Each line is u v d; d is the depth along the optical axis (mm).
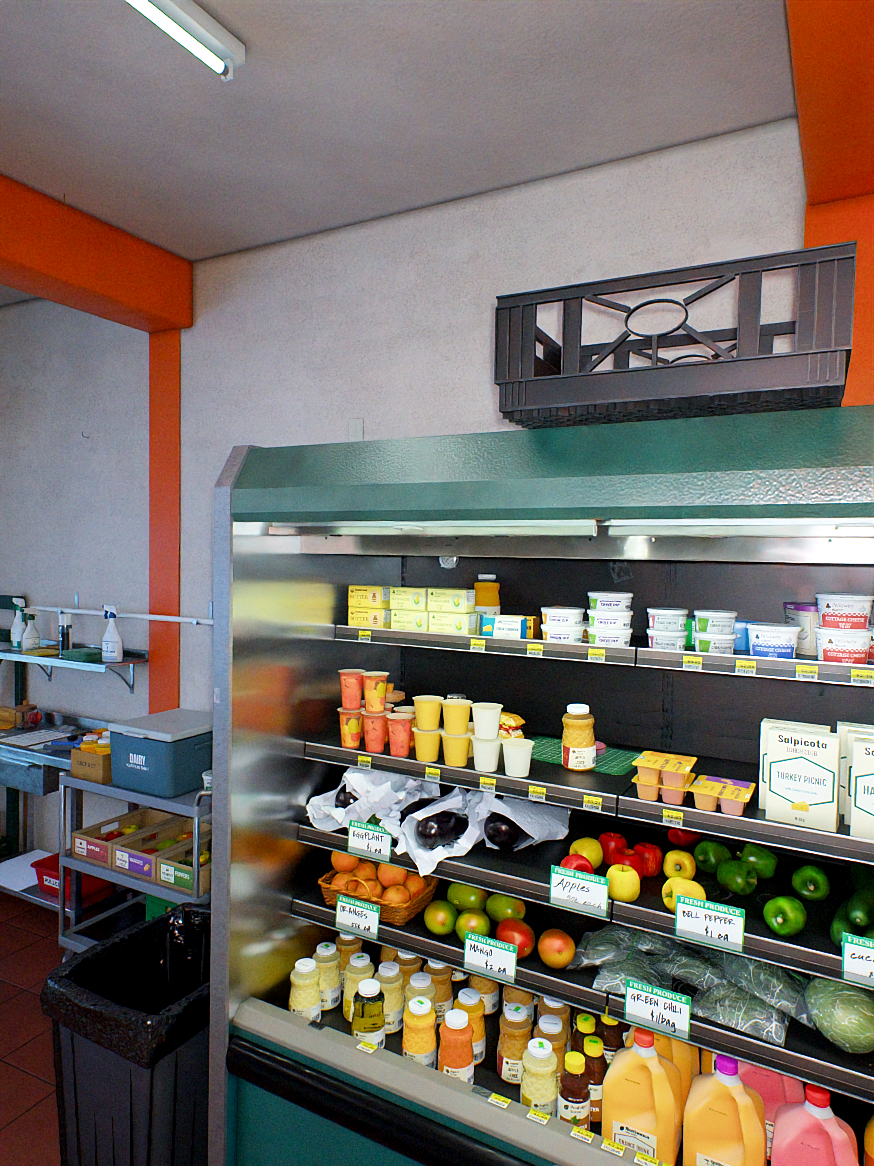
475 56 1980
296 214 2913
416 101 2178
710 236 2350
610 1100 1625
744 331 1235
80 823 3349
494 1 1786
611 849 1920
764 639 1709
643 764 1721
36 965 3278
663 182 2414
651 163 2431
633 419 1426
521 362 1406
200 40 1875
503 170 2554
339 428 3052
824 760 1551
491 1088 1829
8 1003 3007
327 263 3059
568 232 2569
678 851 1837
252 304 3257
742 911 1579
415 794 2144
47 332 3933
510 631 2005
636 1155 1492
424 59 1995
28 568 4064
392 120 2274
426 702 1992
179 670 3530
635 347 1688
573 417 1433
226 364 3339
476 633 2123
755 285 1226
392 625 2182
